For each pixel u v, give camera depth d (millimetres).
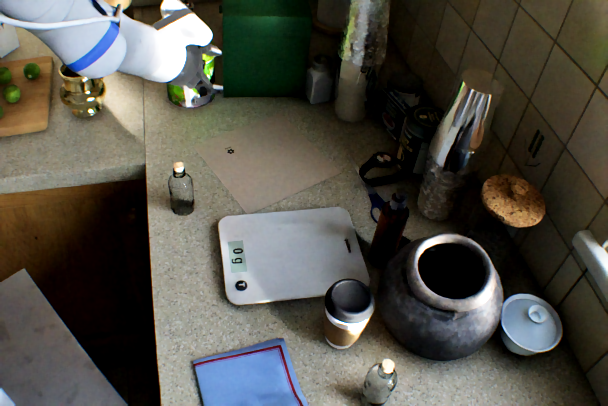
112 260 1227
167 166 981
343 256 856
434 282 840
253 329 777
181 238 875
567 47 727
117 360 1673
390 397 723
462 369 758
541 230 842
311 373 738
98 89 1027
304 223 894
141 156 993
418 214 953
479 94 747
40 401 728
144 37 654
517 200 767
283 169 996
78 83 988
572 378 758
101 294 1313
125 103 1093
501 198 767
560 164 778
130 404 1581
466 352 705
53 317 821
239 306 800
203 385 707
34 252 1147
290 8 1027
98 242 1169
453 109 789
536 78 808
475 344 696
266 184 967
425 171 896
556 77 760
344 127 1095
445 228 937
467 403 723
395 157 1048
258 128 1068
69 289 1271
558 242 802
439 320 677
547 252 832
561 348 791
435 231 930
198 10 1373
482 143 805
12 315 814
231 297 788
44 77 1101
